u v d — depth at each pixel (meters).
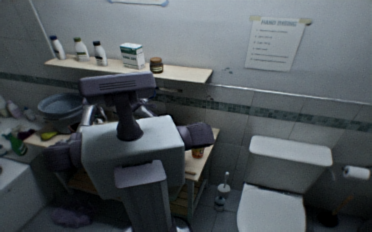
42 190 1.877
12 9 1.429
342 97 1.238
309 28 1.056
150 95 0.766
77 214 1.868
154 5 1.180
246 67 1.272
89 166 0.710
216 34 1.195
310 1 0.985
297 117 1.393
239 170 1.901
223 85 1.391
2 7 1.440
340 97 1.241
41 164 1.802
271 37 1.127
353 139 1.390
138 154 0.724
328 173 1.644
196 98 1.509
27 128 2.011
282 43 1.132
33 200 1.816
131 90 0.642
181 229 1.571
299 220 1.431
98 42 1.297
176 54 1.339
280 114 1.413
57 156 0.768
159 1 1.158
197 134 0.856
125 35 1.346
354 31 1.016
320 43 1.087
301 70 1.200
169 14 1.191
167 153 0.751
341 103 1.253
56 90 1.849
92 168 0.719
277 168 1.493
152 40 1.320
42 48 1.581
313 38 1.080
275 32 1.106
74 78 1.696
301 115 1.376
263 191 1.608
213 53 1.272
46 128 1.659
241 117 1.514
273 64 1.217
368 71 1.113
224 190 1.959
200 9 1.132
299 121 1.409
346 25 1.009
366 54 1.065
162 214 0.822
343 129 1.361
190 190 1.428
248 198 1.564
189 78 1.254
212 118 1.591
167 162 0.784
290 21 1.056
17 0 1.375
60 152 0.771
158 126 0.821
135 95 0.660
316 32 1.060
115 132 0.796
